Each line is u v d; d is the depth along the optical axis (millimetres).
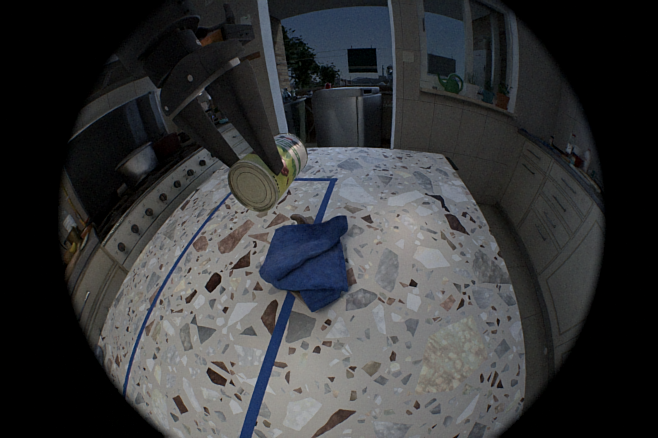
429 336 211
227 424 104
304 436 110
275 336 239
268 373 190
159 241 431
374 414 134
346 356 211
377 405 145
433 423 98
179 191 693
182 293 292
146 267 344
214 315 261
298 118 2398
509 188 1079
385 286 293
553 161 483
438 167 598
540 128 662
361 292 290
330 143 1993
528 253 785
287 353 218
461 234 352
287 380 183
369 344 221
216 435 78
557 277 418
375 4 1378
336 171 616
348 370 193
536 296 609
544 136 678
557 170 457
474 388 118
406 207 442
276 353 217
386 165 624
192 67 63
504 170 1117
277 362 205
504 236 1092
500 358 135
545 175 598
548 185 573
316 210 466
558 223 478
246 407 139
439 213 413
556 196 495
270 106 1244
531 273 743
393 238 372
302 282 259
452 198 453
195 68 64
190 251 390
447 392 132
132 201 429
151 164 575
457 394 123
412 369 178
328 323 254
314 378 186
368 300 277
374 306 268
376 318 252
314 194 522
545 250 592
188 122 131
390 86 2429
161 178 566
